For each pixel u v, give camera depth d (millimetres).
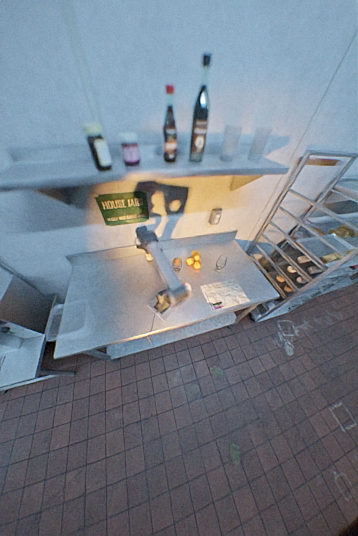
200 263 1089
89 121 555
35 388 1271
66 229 875
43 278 1123
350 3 469
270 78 590
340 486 959
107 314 859
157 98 557
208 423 1181
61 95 484
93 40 417
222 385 1357
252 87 600
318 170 1037
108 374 1376
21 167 529
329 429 1163
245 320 1787
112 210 864
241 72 556
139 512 878
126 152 530
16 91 448
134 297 940
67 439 1079
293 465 1031
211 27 453
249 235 1428
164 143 562
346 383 1380
